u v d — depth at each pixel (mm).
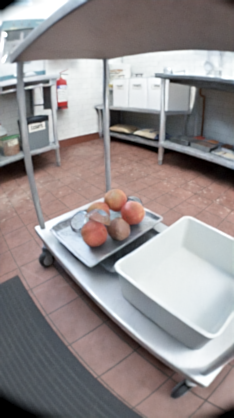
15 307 646
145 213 805
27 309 648
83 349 539
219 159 1477
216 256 591
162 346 389
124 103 2278
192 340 350
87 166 1920
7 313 613
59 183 1606
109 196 748
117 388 420
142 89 2009
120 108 2292
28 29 1203
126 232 647
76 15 209
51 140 2417
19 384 376
